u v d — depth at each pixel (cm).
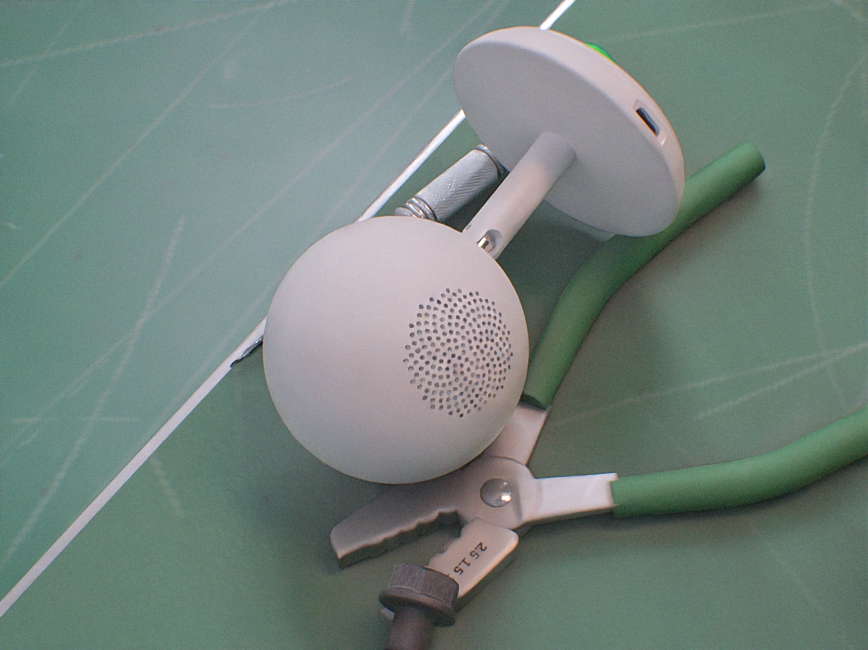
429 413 52.4
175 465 57.3
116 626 54.9
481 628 54.7
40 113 168.5
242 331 157.4
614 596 55.1
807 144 62.5
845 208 61.3
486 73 57.3
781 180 61.8
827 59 64.2
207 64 170.7
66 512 149.9
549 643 54.4
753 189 61.7
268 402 58.3
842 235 60.8
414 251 52.9
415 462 53.3
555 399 58.2
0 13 174.1
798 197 61.5
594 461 57.1
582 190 58.9
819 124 62.9
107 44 172.0
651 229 58.3
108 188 164.5
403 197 61.8
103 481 151.1
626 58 64.3
